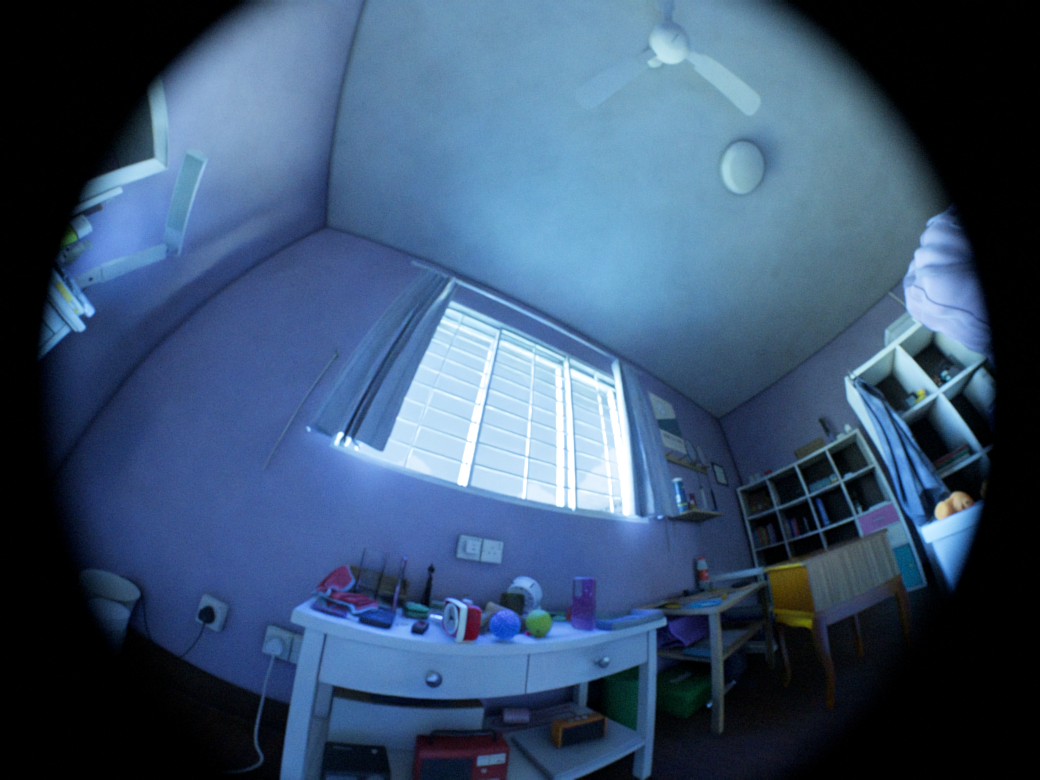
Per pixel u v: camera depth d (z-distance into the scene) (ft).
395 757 0.668
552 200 4.423
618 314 6.492
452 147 3.614
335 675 0.737
